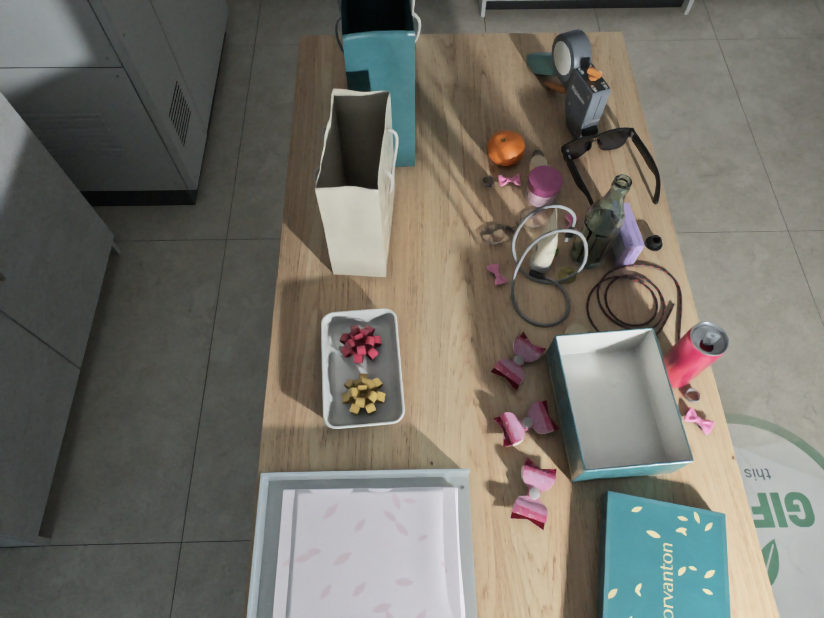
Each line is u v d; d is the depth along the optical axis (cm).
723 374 186.5
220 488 169.8
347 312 93.9
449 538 79.8
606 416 89.1
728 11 265.3
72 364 171.8
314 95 119.6
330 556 78.7
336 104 91.0
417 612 75.7
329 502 81.9
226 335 191.8
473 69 123.2
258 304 197.0
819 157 227.0
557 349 86.3
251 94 240.7
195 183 204.3
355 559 78.5
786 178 222.3
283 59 250.1
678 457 82.9
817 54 252.9
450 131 115.4
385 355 93.3
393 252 102.6
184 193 209.1
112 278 201.2
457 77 122.1
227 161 224.8
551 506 83.5
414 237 104.0
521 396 90.8
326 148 86.1
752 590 78.8
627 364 92.9
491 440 87.7
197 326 193.2
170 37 184.7
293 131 115.1
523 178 110.2
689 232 211.2
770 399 182.9
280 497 83.8
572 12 264.6
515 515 81.7
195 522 165.6
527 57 122.4
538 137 114.8
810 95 241.9
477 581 79.0
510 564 80.0
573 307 97.9
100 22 147.7
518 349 92.6
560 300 98.5
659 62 250.4
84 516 166.2
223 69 247.2
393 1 106.8
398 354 90.6
